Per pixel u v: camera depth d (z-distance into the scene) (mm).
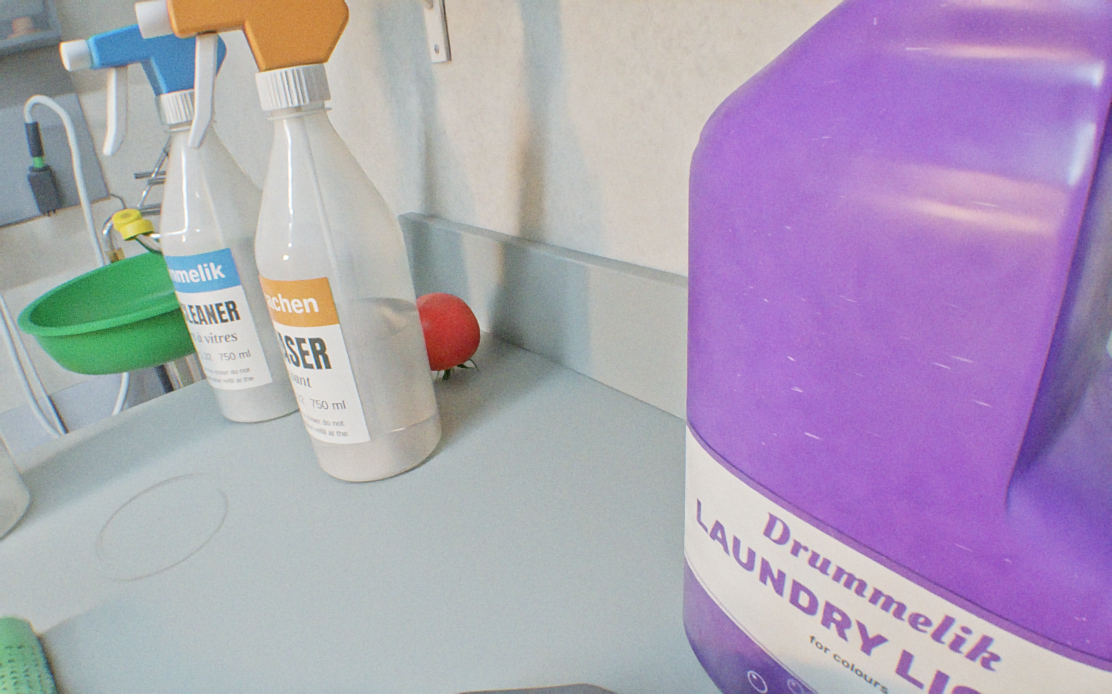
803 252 129
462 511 328
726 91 301
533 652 245
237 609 279
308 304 305
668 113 333
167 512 351
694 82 313
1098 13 79
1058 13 84
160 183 1027
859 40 115
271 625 269
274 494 358
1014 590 111
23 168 1167
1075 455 117
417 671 242
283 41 277
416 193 587
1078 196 84
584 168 399
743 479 169
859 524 139
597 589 271
